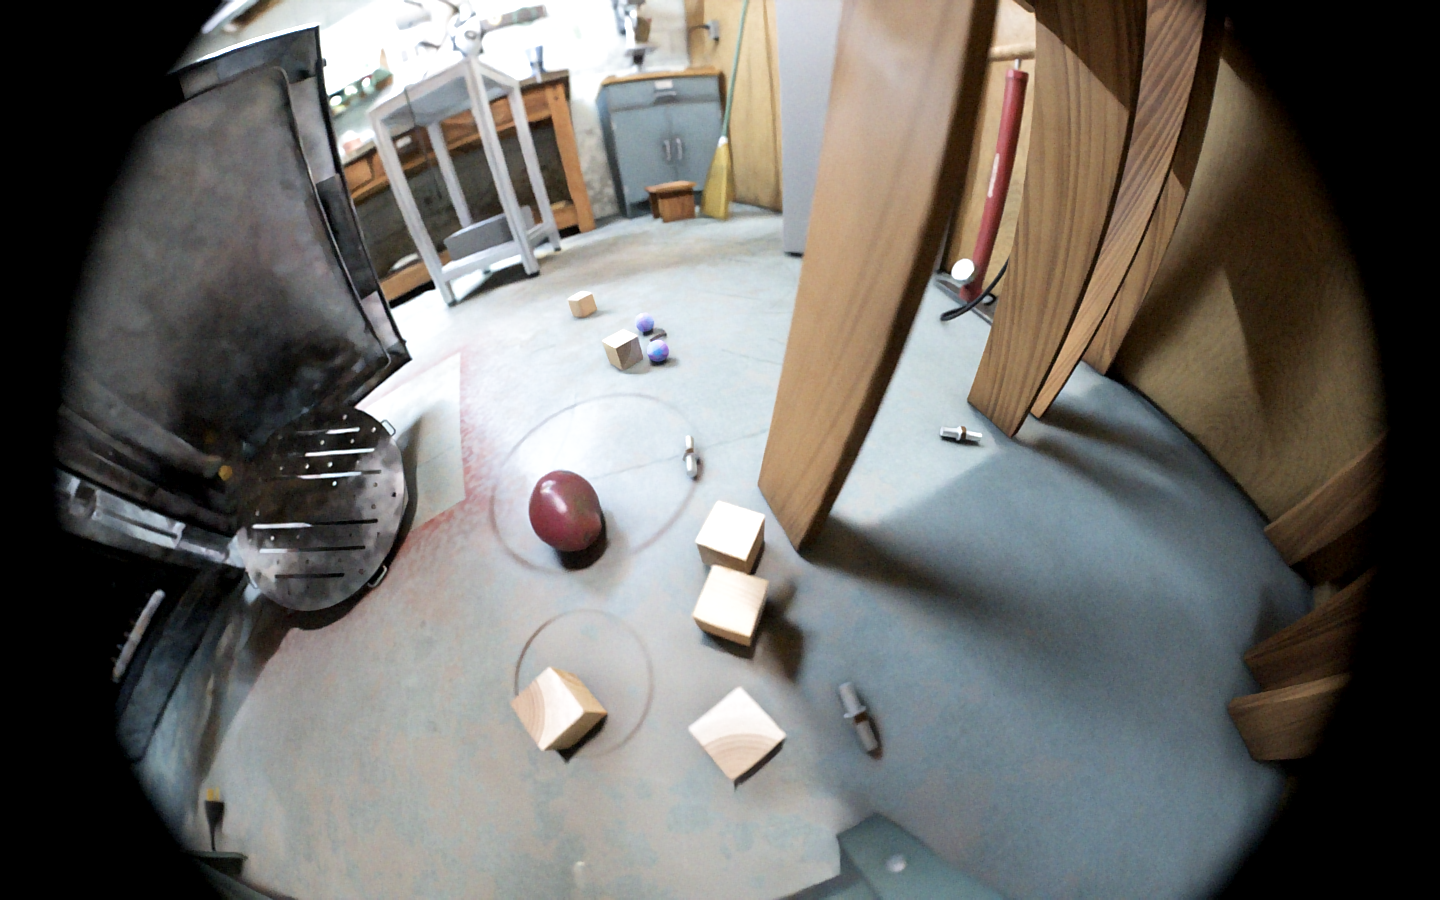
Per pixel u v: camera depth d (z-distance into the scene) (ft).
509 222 2.956
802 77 1.703
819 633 0.841
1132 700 0.469
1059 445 1.165
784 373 0.844
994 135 1.501
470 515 1.205
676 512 1.153
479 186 4.972
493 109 3.134
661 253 3.377
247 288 0.579
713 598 0.794
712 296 2.367
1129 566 0.743
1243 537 0.580
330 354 1.206
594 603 0.948
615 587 0.981
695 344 1.897
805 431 0.814
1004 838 0.373
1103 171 0.407
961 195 2.053
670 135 4.571
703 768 0.630
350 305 1.175
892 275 0.458
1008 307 0.956
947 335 1.821
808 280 0.656
